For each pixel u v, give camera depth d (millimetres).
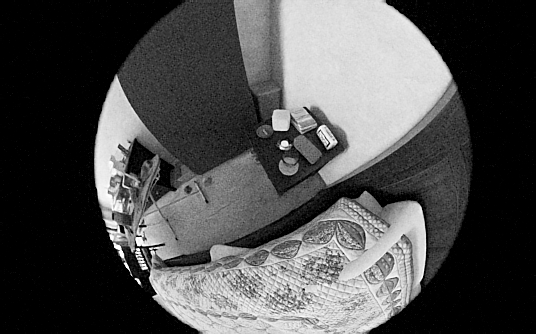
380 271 107
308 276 213
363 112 441
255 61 801
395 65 141
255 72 926
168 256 537
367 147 522
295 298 148
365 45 184
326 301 112
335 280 162
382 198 388
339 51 315
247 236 785
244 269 272
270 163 555
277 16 320
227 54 425
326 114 709
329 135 559
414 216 140
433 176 110
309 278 205
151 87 206
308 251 296
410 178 218
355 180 525
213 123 791
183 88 416
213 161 1097
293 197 1119
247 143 1212
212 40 276
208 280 197
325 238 317
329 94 580
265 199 1099
